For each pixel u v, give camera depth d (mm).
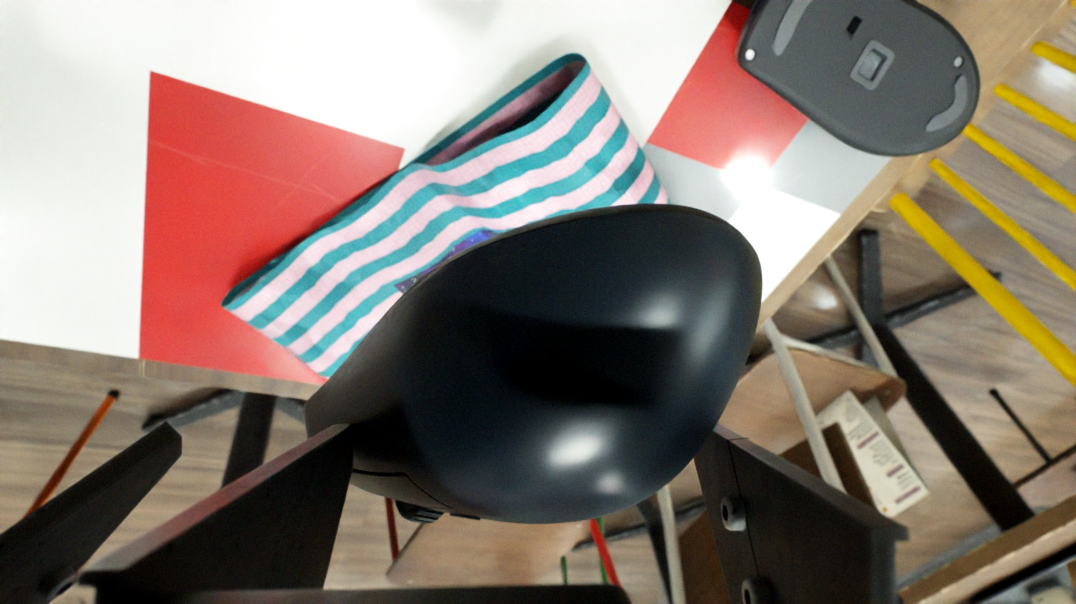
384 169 327
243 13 264
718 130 342
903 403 2087
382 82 294
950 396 2103
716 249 101
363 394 133
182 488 1782
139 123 290
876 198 398
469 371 107
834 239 418
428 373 112
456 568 1394
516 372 103
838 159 369
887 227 1484
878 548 70
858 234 1480
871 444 1075
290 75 285
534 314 102
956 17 318
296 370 424
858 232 1479
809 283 1582
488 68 298
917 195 1426
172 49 270
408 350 117
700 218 102
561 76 305
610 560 1285
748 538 107
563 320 100
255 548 89
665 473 114
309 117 301
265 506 92
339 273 365
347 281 370
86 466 1644
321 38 276
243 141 304
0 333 363
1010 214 1519
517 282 104
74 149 294
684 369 102
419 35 282
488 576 1452
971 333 1856
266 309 357
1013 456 2530
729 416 1122
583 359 100
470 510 128
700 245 100
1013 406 2225
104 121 287
